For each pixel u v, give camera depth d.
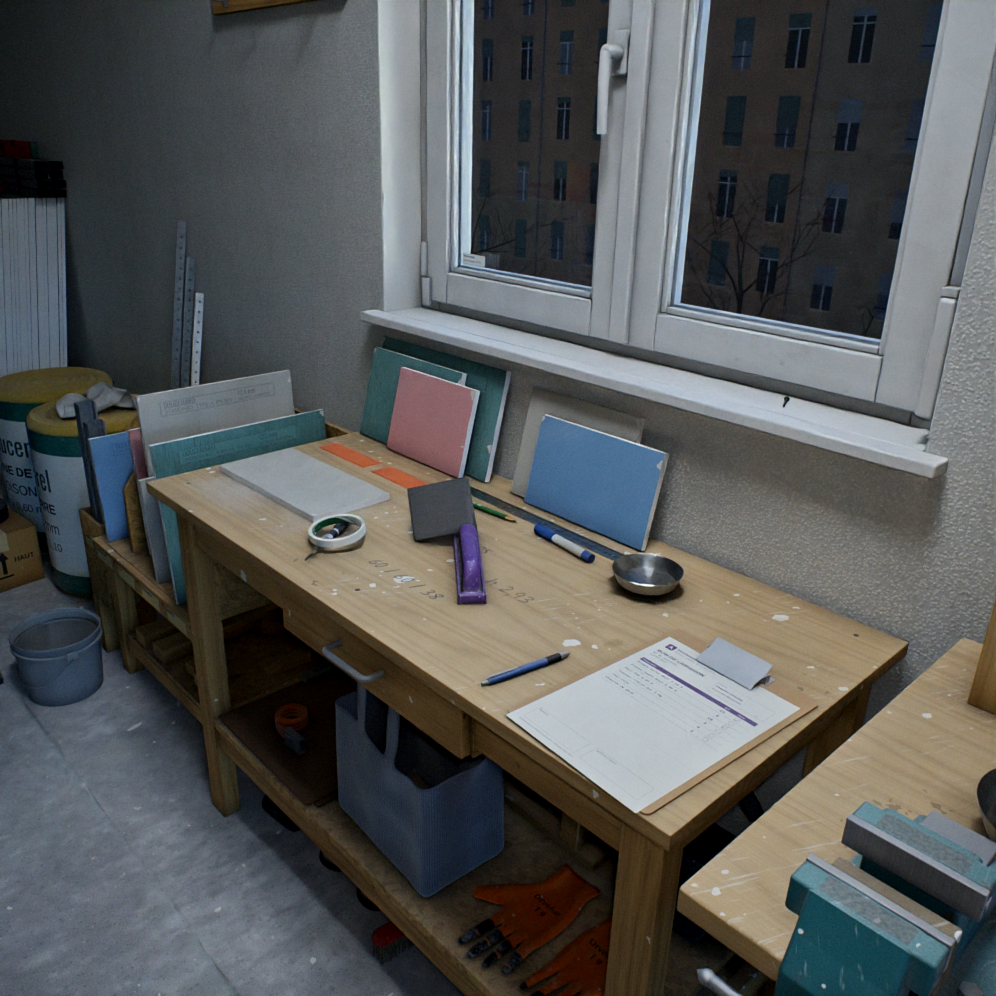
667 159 1.451
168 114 2.498
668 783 0.959
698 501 1.474
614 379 1.485
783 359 1.388
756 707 1.091
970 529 1.160
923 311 1.215
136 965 1.643
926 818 0.732
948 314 1.121
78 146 3.031
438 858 1.447
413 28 1.817
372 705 1.646
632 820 0.927
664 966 1.061
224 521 1.569
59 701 2.358
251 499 1.664
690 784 0.959
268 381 2.247
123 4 2.537
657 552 1.498
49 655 2.290
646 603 1.334
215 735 1.916
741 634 1.257
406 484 1.753
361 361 2.095
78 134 3.006
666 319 1.531
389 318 1.905
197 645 1.856
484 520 1.602
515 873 1.527
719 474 1.430
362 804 1.576
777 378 1.403
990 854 0.696
